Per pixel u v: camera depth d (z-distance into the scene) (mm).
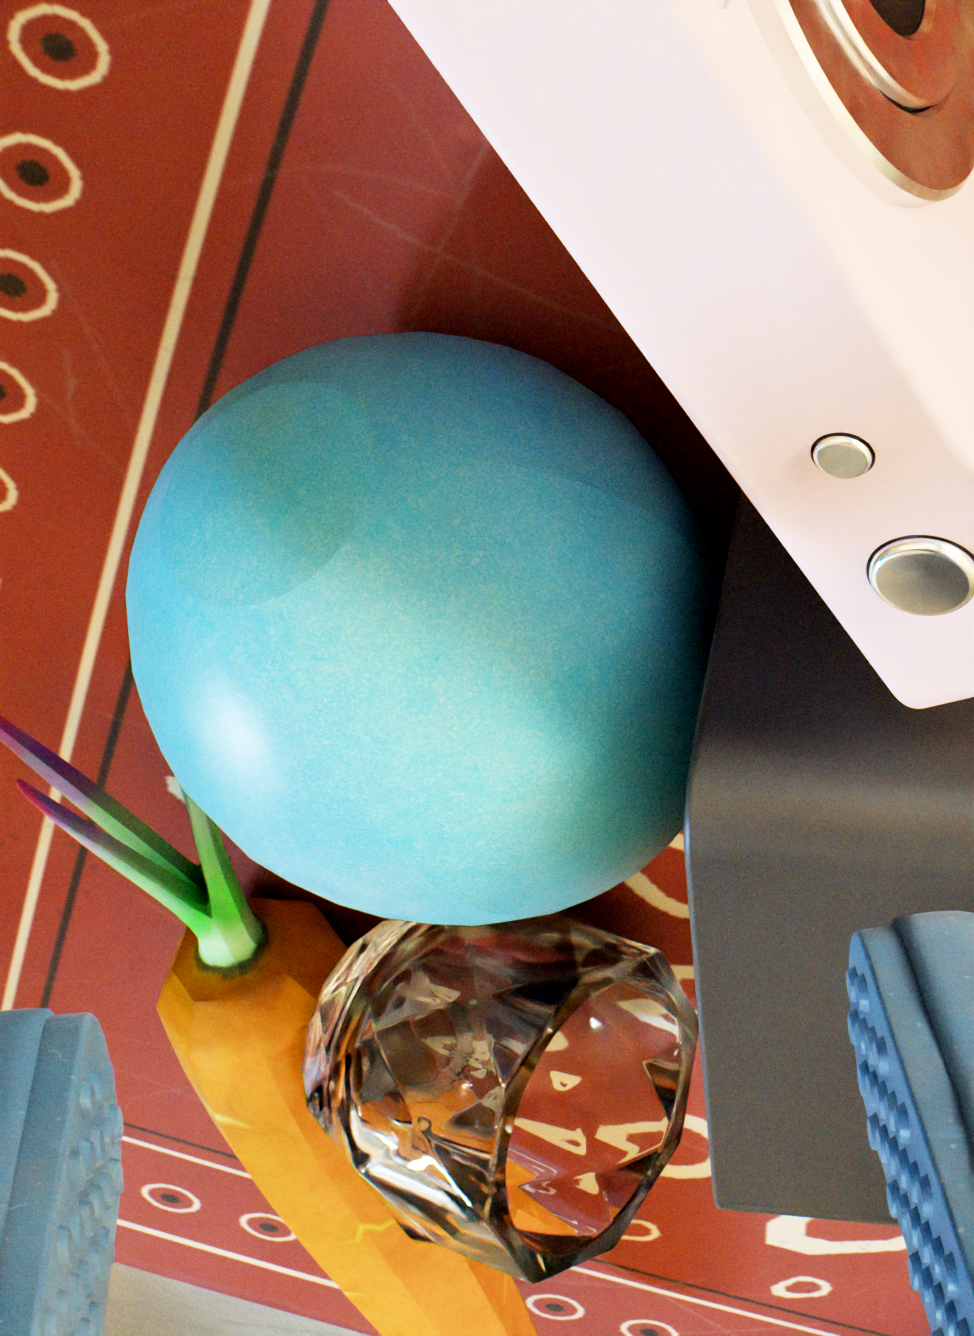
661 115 169
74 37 242
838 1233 407
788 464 192
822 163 176
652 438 275
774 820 219
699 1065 371
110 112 248
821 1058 243
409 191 253
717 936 229
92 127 250
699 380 187
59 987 372
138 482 287
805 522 197
